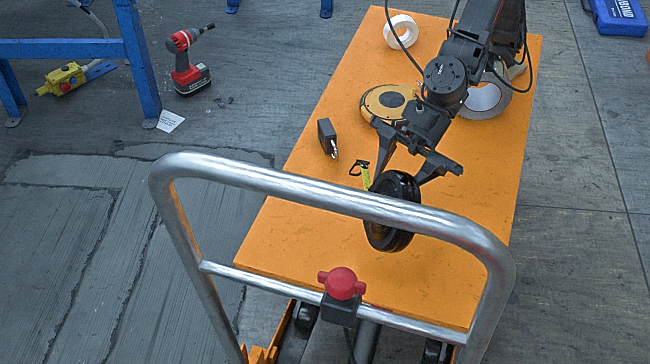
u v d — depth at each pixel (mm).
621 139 2049
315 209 1153
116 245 1753
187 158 606
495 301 611
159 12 2601
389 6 2617
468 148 1261
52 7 2642
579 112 2144
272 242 1101
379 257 1077
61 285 1657
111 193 1885
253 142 2049
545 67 2321
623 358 1509
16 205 1857
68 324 1579
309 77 2285
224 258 1725
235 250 1743
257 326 1582
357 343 1309
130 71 2321
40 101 2206
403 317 747
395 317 746
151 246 1754
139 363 1509
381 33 1545
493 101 1300
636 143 2036
